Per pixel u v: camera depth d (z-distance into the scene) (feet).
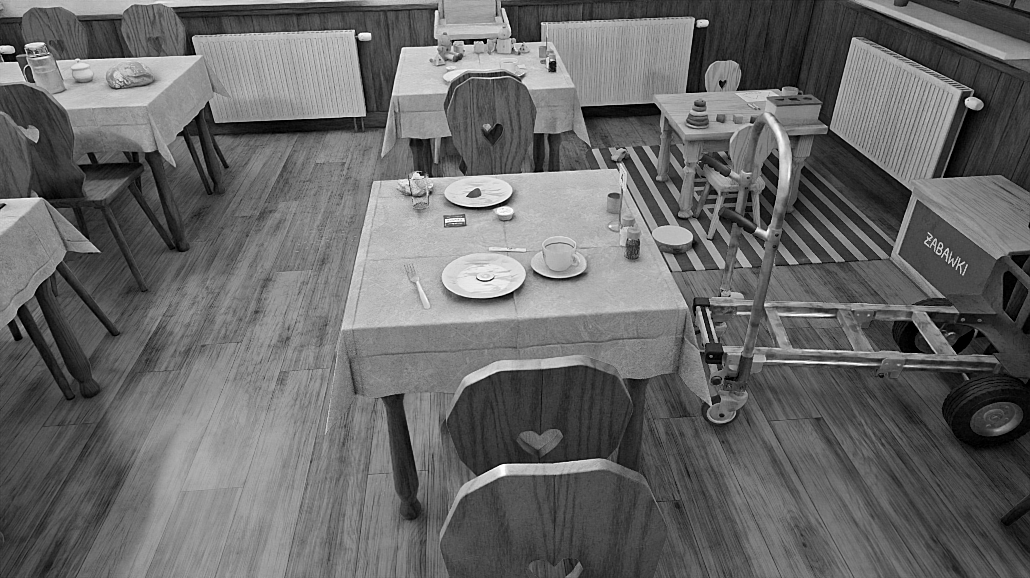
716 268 10.269
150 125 9.698
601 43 14.643
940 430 7.451
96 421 7.824
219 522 6.627
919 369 7.108
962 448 7.231
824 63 14.644
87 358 8.015
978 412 7.031
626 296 5.376
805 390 8.020
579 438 4.102
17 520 6.701
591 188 7.032
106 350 8.919
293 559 6.269
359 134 15.285
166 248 11.138
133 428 7.718
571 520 3.183
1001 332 7.558
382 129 15.521
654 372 5.520
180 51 12.544
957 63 10.743
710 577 6.035
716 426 7.562
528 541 3.227
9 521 6.693
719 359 7.260
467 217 6.549
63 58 12.443
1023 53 9.371
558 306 5.280
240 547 6.387
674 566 6.131
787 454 7.204
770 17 14.987
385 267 5.813
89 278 10.411
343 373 5.237
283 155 14.345
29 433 7.688
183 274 10.455
